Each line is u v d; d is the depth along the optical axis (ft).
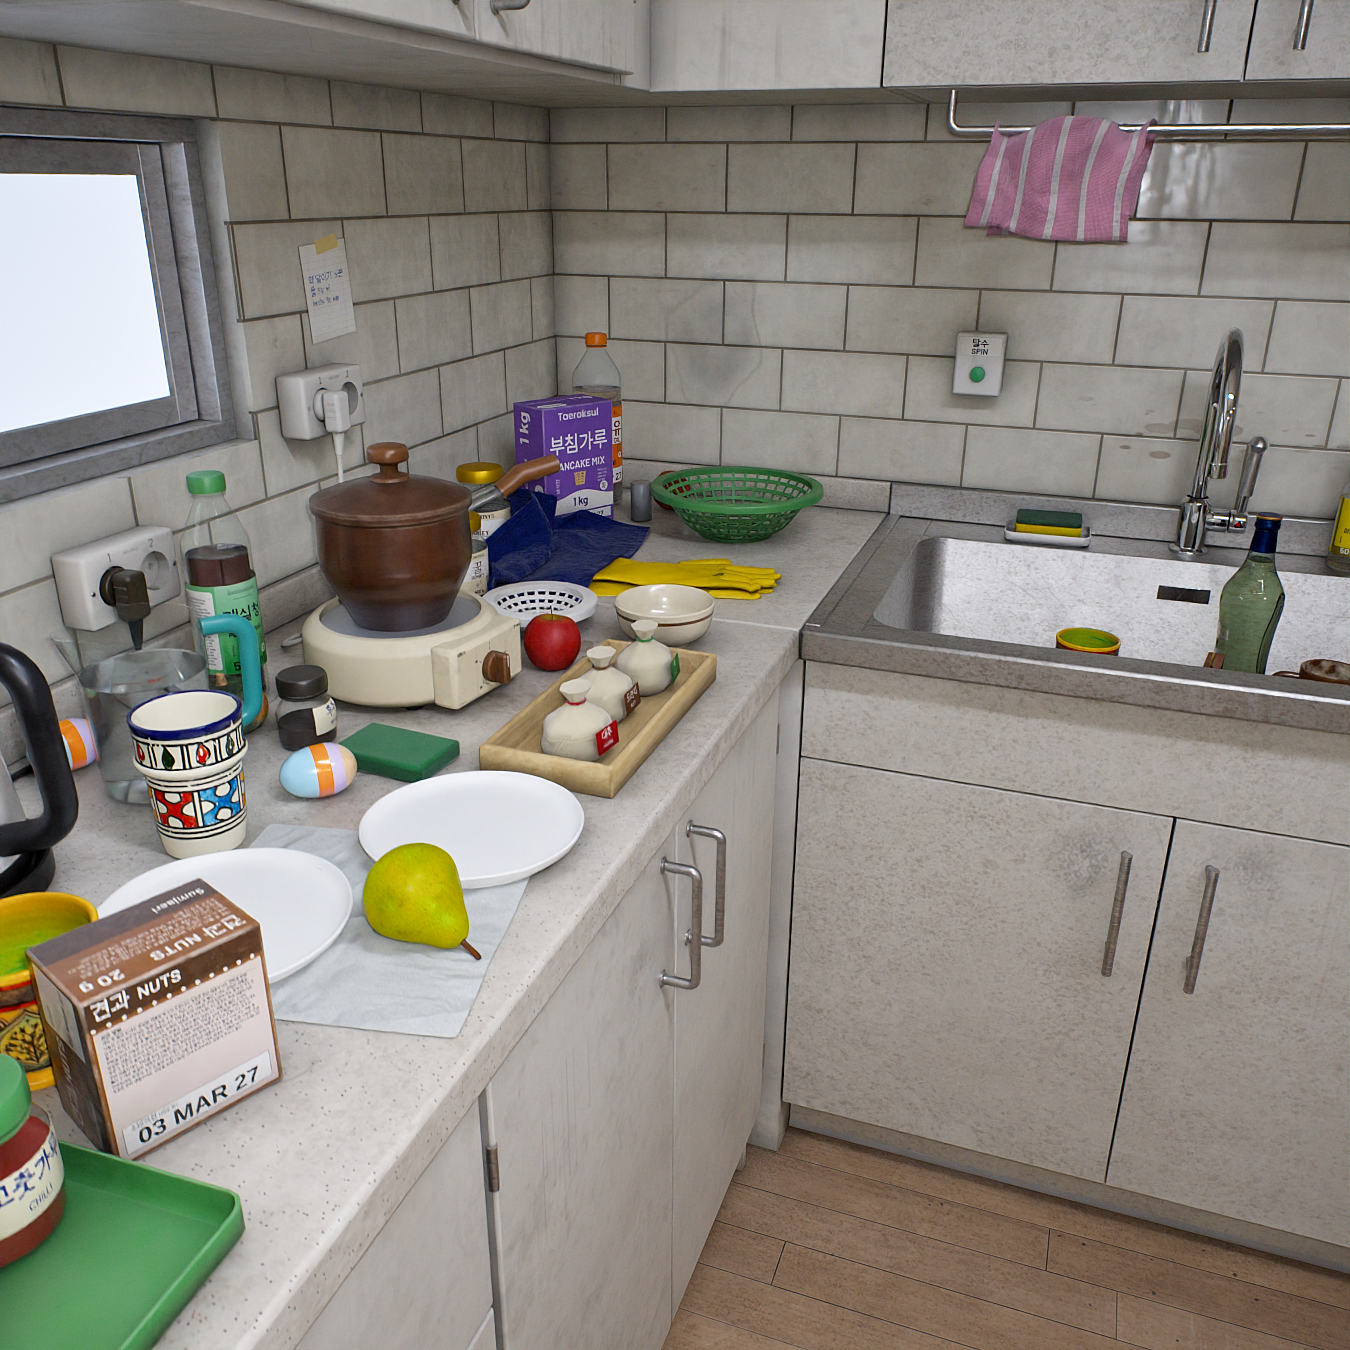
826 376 6.182
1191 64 4.295
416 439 5.429
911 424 6.121
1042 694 4.519
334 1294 2.007
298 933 2.707
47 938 2.419
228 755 2.975
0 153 3.463
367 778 3.469
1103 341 5.668
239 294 4.213
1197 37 4.260
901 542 5.828
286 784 3.280
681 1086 4.183
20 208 3.584
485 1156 2.724
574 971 3.034
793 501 5.532
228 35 3.130
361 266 4.860
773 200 5.954
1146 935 4.730
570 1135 3.176
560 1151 3.121
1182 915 4.647
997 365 5.757
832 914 5.206
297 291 4.506
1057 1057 5.076
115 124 3.718
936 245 5.769
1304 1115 4.777
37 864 2.896
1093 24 4.354
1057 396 5.828
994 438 6.004
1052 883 4.789
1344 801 4.277
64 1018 2.026
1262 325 5.416
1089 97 5.102
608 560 5.261
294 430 4.497
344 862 3.035
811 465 6.382
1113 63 4.376
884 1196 5.584
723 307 6.236
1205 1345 4.878
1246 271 5.361
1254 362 5.481
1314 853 4.382
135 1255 1.917
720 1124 4.844
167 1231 1.962
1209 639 5.641
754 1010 5.158
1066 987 4.939
